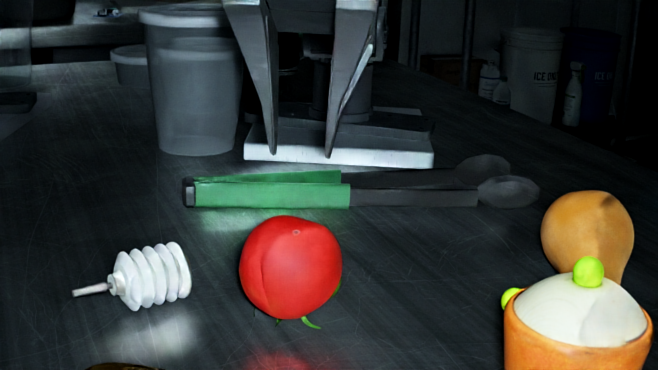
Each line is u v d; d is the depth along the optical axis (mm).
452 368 466
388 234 656
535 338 365
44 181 734
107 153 824
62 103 1018
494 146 918
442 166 835
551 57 3473
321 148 817
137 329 489
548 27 3998
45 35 1390
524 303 384
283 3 463
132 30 1451
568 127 3589
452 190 708
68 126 915
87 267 567
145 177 758
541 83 3502
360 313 526
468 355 480
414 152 817
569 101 3577
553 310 368
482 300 551
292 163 820
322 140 837
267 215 682
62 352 456
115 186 731
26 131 889
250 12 436
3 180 730
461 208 721
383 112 921
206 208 690
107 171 769
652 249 648
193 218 667
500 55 3602
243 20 444
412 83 1224
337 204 700
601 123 3705
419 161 819
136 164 794
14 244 596
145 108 1007
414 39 3633
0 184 720
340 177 735
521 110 3551
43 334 474
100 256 586
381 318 521
